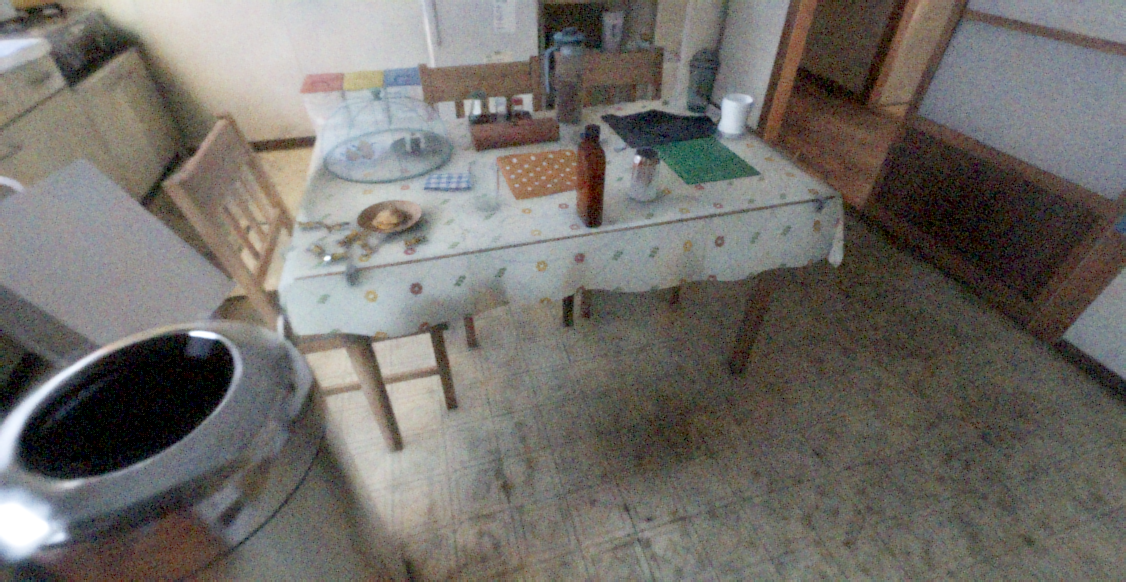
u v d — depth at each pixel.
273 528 0.609
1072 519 1.309
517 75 1.644
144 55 2.576
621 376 1.669
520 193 1.192
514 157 1.318
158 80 2.658
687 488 1.363
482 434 1.488
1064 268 1.730
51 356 1.439
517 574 1.189
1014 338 1.832
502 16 2.346
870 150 3.121
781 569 1.205
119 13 2.442
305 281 0.951
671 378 1.665
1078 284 1.685
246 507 0.562
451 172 1.290
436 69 1.563
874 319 1.904
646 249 1.134
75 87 2.016
